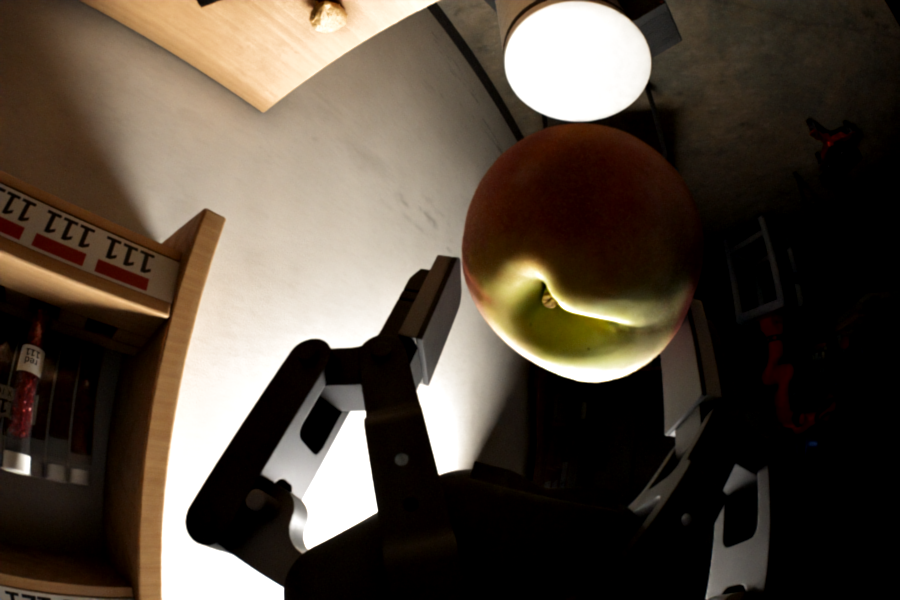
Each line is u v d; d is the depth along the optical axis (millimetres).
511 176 77
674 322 68
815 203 926
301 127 457
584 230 63
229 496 65
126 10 220
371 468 62
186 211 330
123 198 274
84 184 241
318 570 54
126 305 166
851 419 1460
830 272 815
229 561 325
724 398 61
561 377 1640
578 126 73
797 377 2924
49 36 172
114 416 237
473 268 91
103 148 252
